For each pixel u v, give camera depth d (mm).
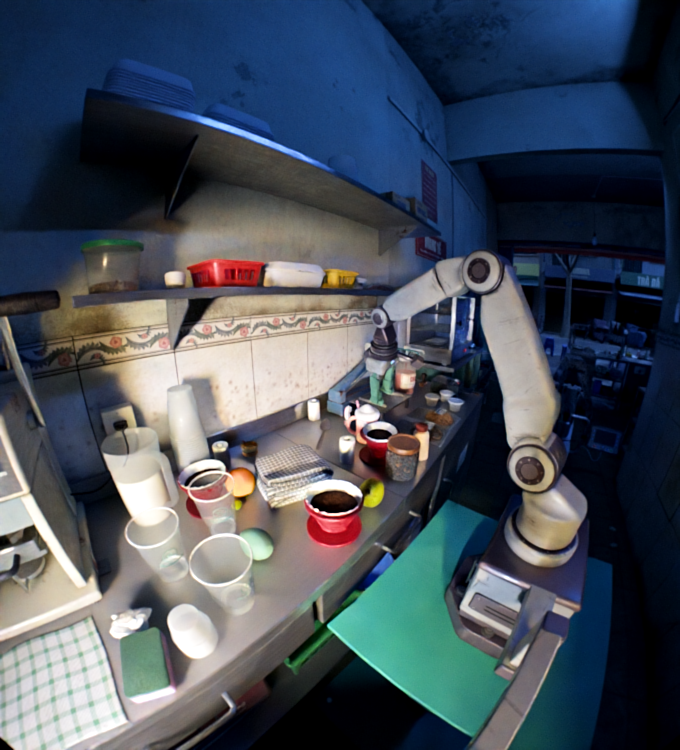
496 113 1536
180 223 593
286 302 921
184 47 421
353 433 904
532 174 2703
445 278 415
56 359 420
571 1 482
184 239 612
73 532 333
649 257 3084
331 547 471
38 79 219
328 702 547
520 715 82
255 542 417
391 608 409
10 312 205
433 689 248
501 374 356
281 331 922
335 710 520
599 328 3058
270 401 936
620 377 2844
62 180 350
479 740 74
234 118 453
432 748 365
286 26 607
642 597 622
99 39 266
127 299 374
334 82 855
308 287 696
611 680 378
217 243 687
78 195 387
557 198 3206
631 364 2645
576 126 1194
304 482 603
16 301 207
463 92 1549
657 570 619
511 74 1210
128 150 387
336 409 1075
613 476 1585
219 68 518
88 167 384
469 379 1965
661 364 1142
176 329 572
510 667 159
